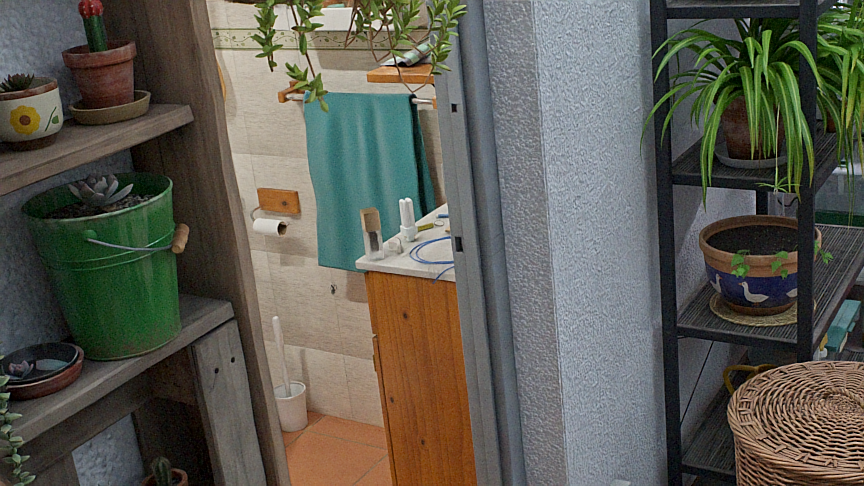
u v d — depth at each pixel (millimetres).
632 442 2604
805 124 2217
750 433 2169
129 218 1010
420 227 2663
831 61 2294
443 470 2617
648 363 2645
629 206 2448
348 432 3506
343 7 2847
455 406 2526
